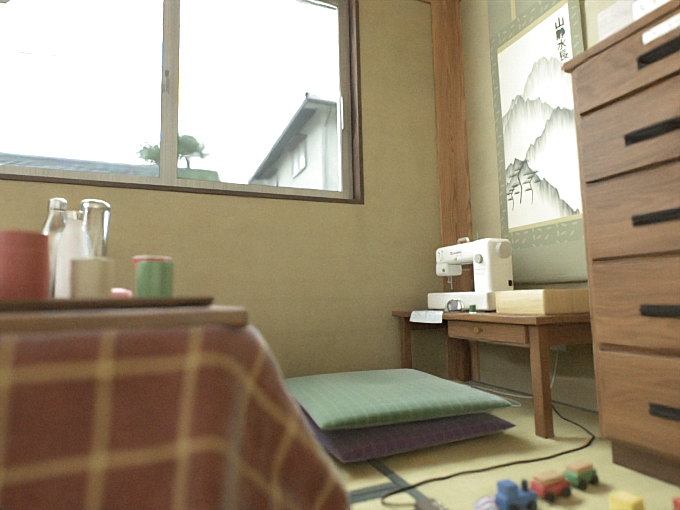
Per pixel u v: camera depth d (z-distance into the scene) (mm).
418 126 2120
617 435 954
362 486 909
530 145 1725
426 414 1086
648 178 903
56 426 516
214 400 567
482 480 926
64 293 1072
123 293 927
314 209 1863
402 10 2156
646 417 898
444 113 2176
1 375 505
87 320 573
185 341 595
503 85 1863
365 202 1963
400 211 2030
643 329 907
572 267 1530
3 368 508
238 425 595
